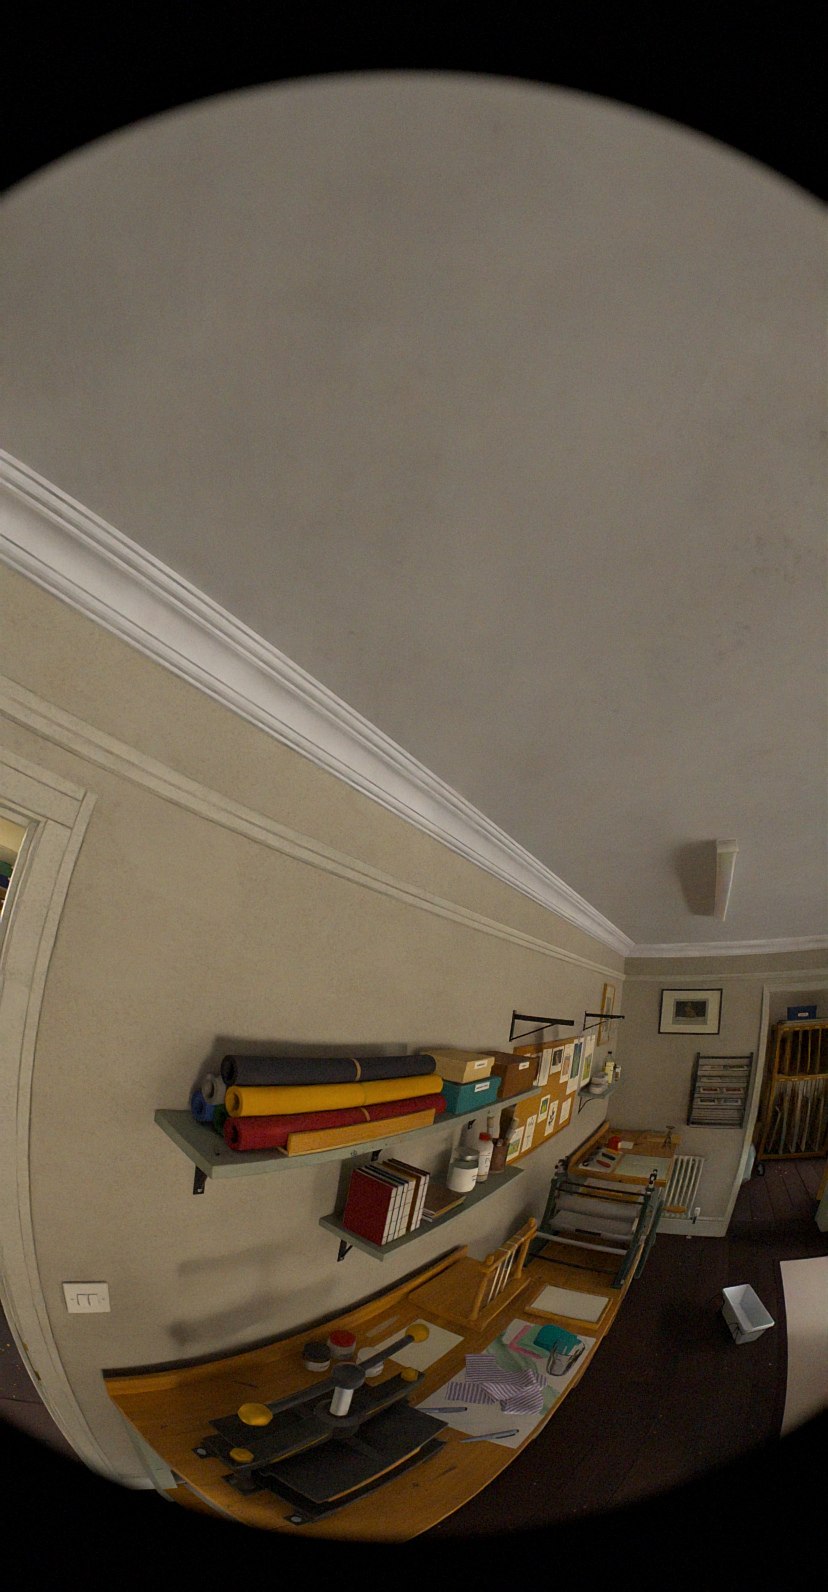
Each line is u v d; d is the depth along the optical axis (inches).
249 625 26.15
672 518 14.58
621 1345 34.45
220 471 15.88
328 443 14.56
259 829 29.61
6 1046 14.39
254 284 7.65
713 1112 90.61
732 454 10.76
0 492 13.59
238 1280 20.26
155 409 12.40
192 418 13.12
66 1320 8.76
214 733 28.07
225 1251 20.61
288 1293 22.94
